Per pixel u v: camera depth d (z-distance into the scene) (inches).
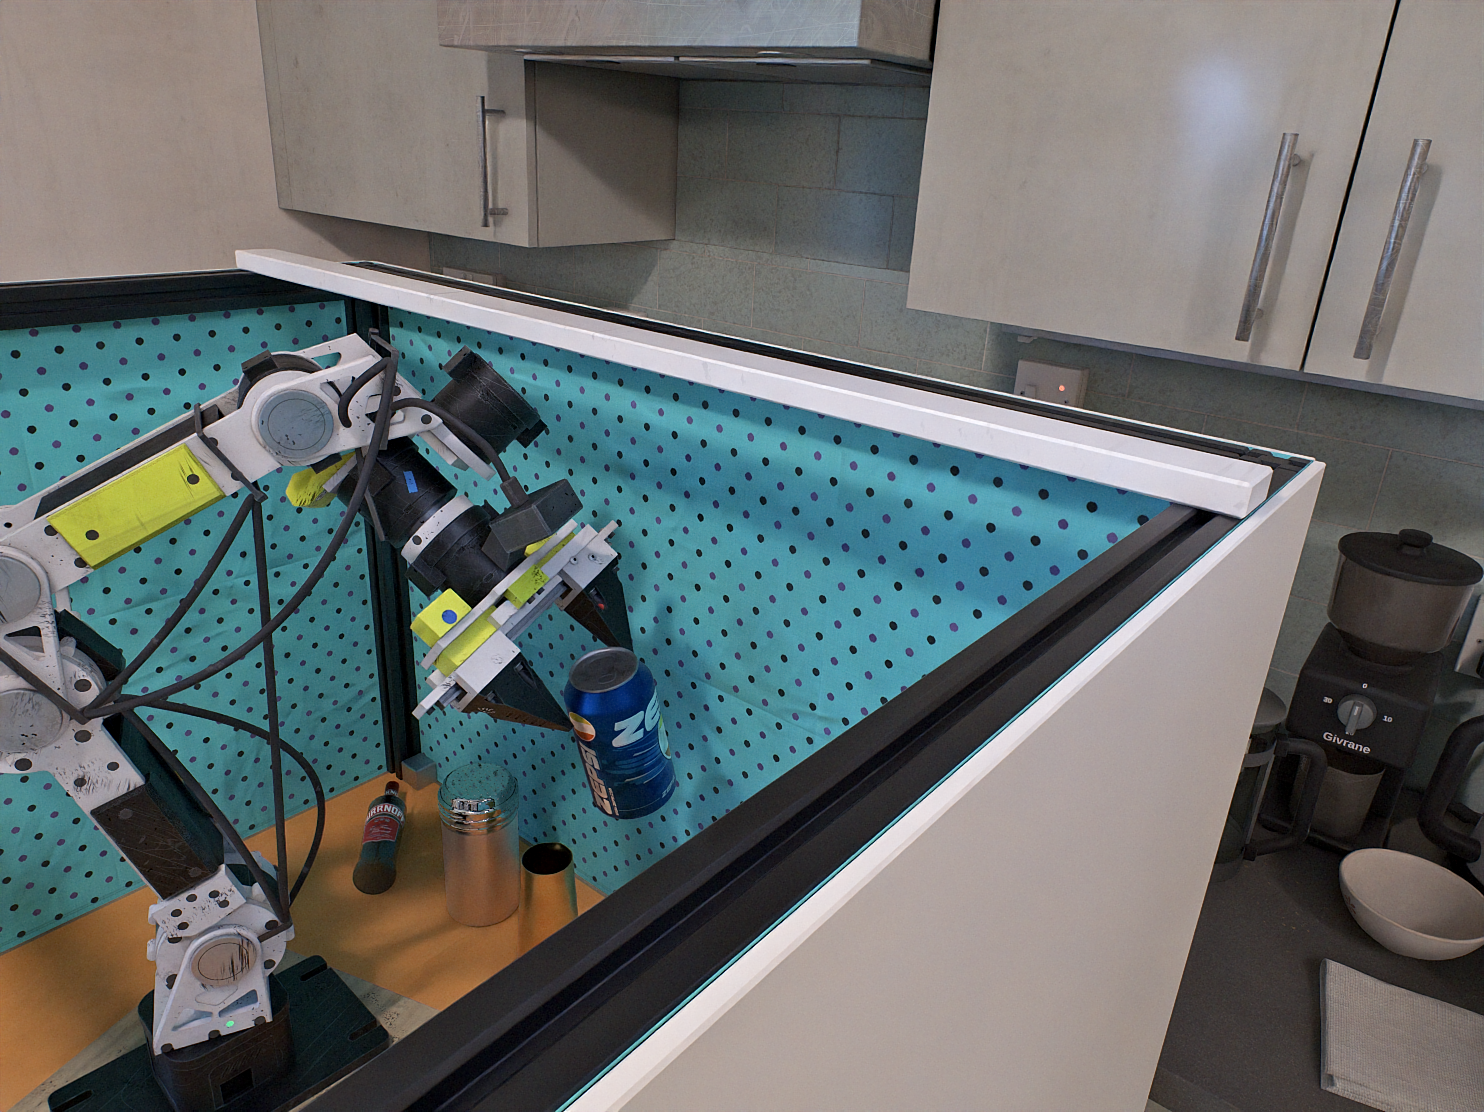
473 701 25.79
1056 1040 15.68
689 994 7.00
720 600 32.20
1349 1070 32.95
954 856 9.63
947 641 27.21
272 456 24.52
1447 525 45.02
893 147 55.67
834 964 8.12
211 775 40.45
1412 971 37.80
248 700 40.78
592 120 58.23
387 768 47.07
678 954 7.31
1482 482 43.82
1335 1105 32.22
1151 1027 23.67
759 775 33.17
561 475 35.52
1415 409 44.56
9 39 56.53
